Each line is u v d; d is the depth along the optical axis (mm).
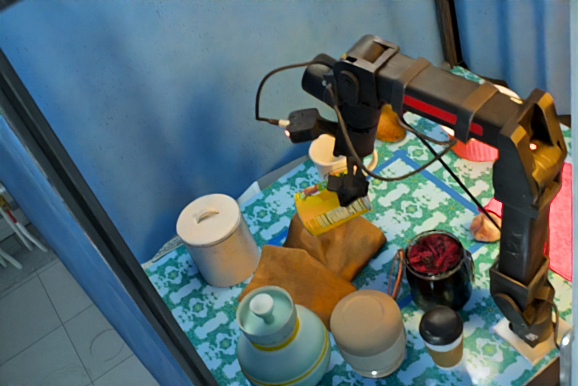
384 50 985
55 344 2585
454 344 1116
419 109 946
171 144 1401
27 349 2602
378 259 1368
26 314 2718
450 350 1122
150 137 1381
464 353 1194
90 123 1300
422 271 1186
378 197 1471
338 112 1031
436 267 1190
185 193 1488
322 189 1192
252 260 1410
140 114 1342
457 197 1419
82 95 1268
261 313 1083
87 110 1286
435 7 1593
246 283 1410
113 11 1204
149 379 2384
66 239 613
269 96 1481
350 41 1539
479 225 1312
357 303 1159
